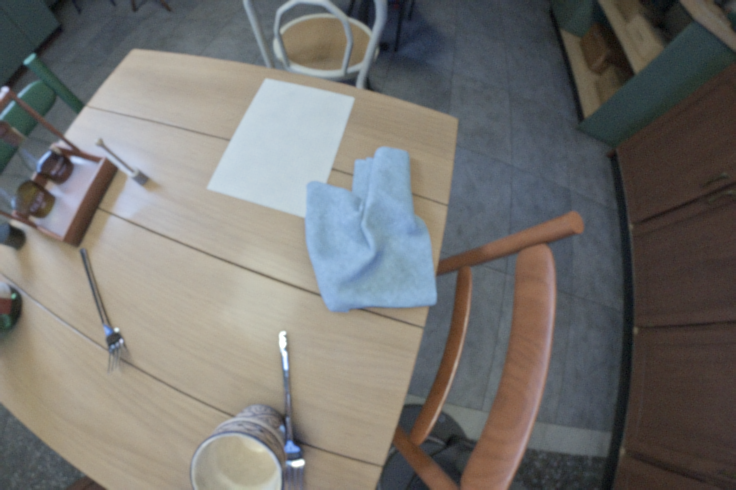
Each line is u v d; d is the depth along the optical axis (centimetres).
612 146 134.7
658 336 75.3
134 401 29.1
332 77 88.1
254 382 30.4
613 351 94.5
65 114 144.6
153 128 43.5
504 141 134.0
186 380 30.3
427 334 101.7
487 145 132.8
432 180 39.6
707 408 46.5
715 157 64.0
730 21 60.6
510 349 29.7
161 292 34.0
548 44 170.2
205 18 173.2
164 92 46.5
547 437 84.3
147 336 32.0
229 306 33.6
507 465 21.0
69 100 47.6
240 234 36.8
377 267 34.7
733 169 55.9
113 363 28.9
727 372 44.5
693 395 53.1
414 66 152.6
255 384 30.3
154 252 35.9
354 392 30.0
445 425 85.4
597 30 137.6
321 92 45.5
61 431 26.9
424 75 150.0
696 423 48.0
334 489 25.9
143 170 40.5
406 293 33.2
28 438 81.9
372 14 172.4
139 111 45.0
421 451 33.7
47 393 28.5
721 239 58.4
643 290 89.1
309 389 30.2
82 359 30.5
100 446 26.7
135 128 43.6
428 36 164.4
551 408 88.5
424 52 157.9
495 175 126.4
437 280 109.1
